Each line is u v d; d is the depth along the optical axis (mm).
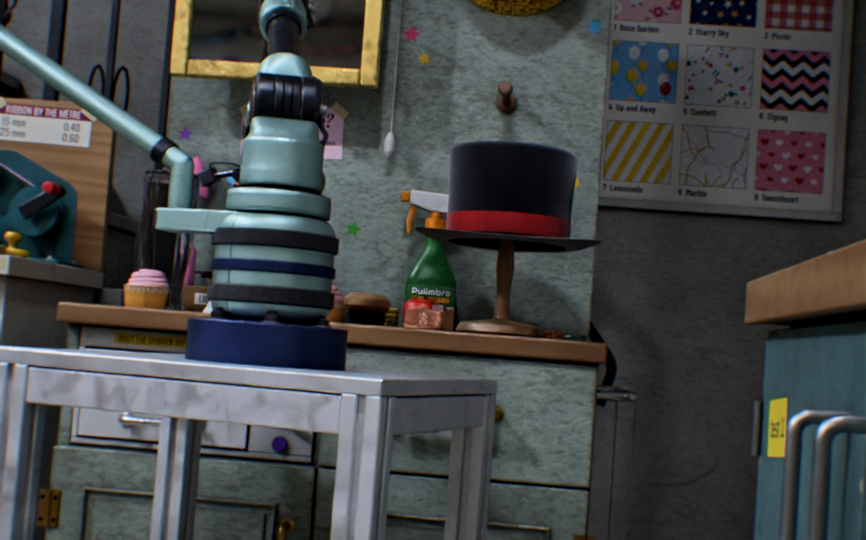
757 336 3135
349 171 2215
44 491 1821
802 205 3141
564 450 1770
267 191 1440
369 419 1237
